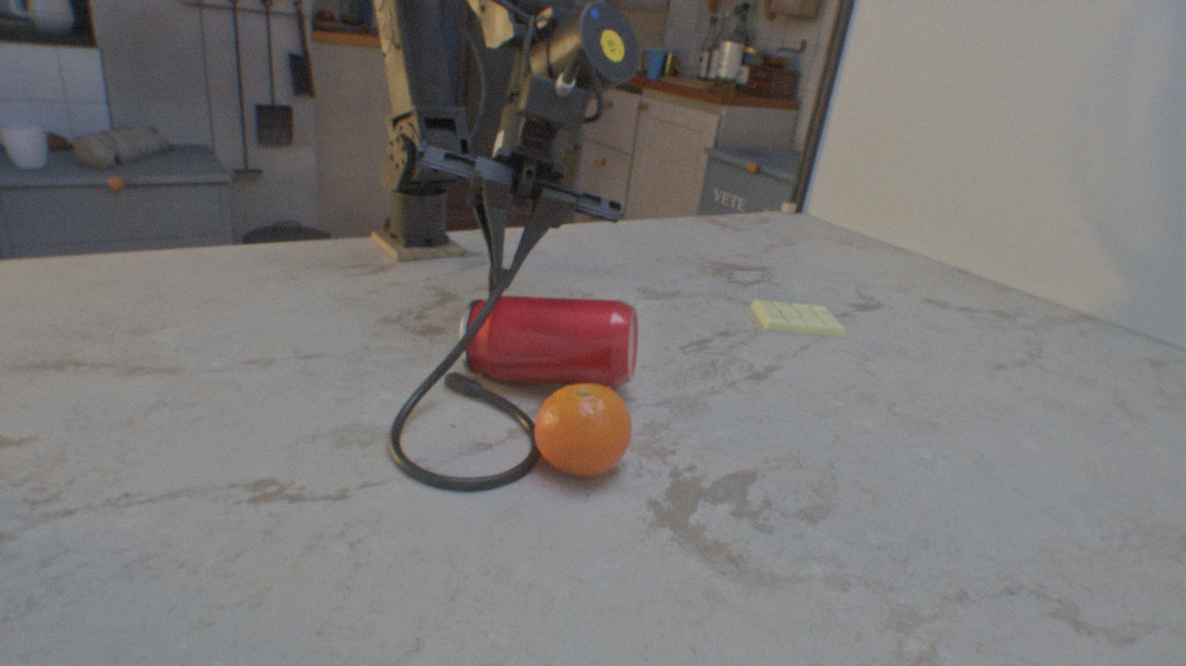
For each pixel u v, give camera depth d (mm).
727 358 633
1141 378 719
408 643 310
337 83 2480
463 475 426
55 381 462
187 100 2201
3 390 445
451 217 3664
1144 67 813
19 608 300
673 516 416
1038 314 875
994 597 386
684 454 479
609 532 396
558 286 746
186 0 2080
